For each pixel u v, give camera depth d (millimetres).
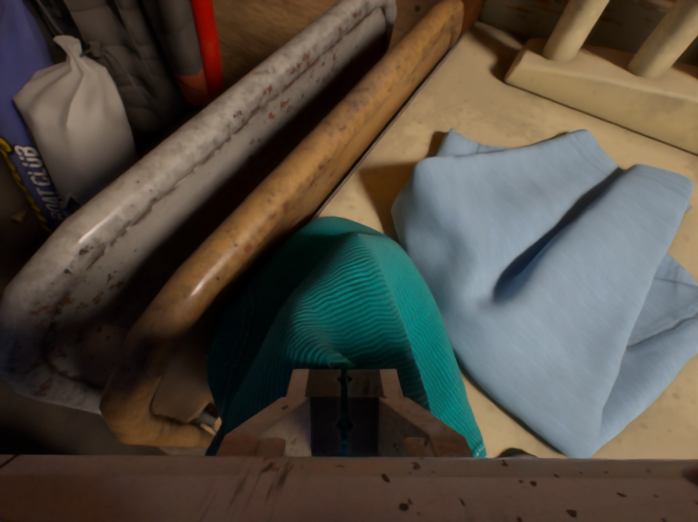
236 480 62
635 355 225
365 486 61
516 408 203
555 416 198
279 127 304
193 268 177
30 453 876
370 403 101
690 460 67
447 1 317
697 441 212
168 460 68
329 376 111
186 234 270
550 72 334
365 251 161
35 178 702
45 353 209
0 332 182
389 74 261
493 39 398
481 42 394
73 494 60
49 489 61
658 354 222
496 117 337
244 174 296
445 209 233
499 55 384
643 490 60
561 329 220
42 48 602
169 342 173
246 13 566
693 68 319
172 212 239
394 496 59
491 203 258
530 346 210
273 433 88
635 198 273
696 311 235
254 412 133
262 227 197
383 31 390
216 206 285
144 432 210
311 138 224
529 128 332
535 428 200
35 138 576
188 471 65
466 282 219
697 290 245
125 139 607
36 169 688
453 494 60
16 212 1198
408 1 435
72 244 183
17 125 624
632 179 285
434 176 239
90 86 553
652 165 319
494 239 244
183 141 217
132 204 200
